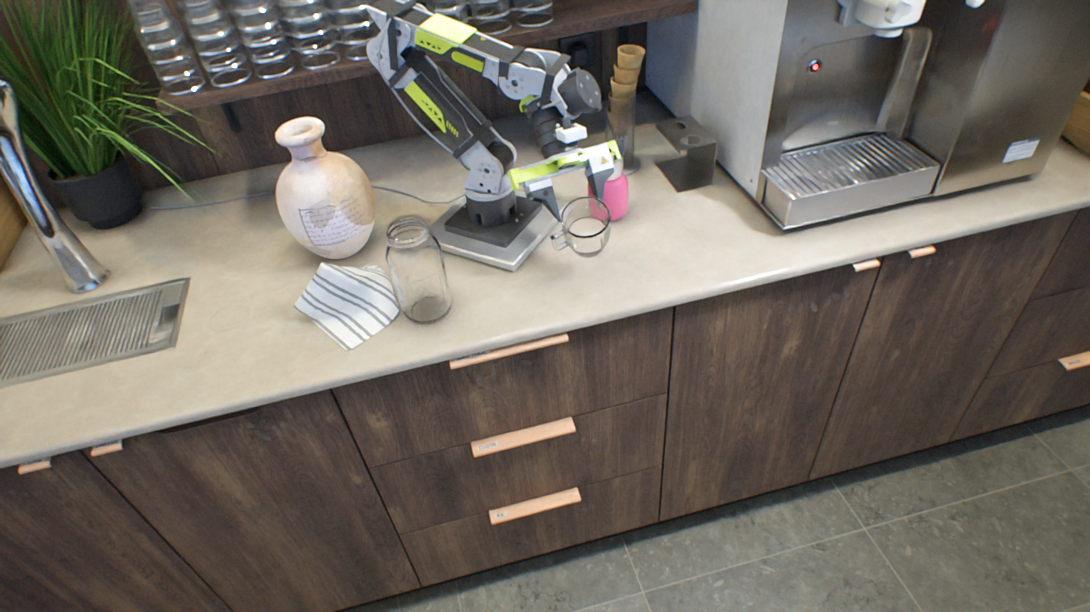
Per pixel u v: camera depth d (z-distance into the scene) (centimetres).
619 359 121.4
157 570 130.3
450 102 114.6
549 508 144.2
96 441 101.6
